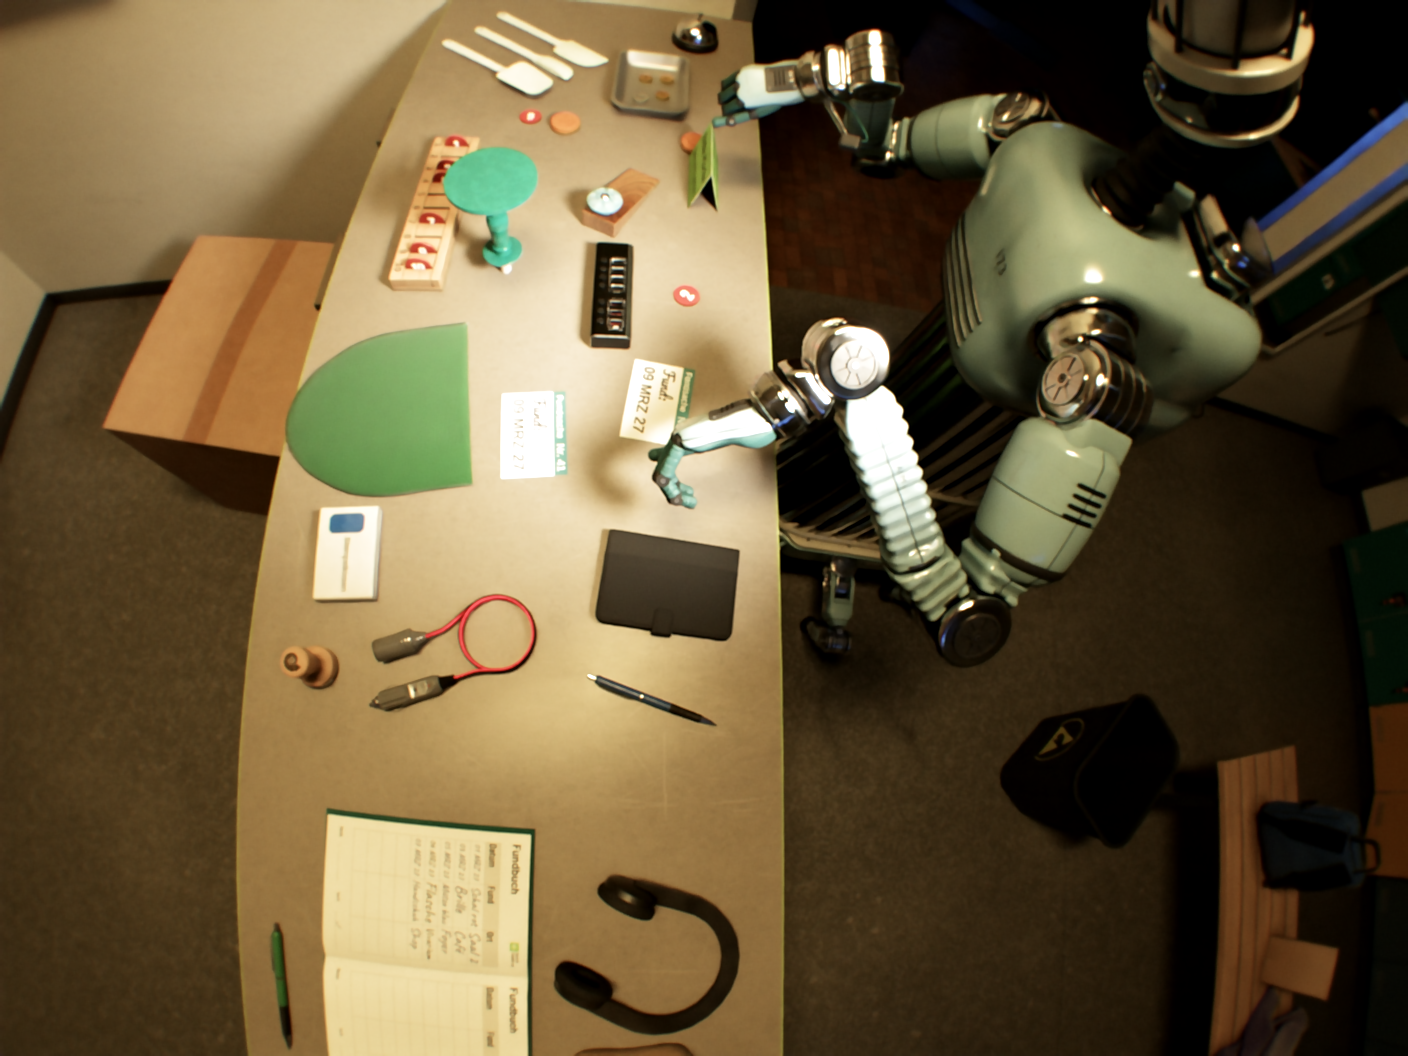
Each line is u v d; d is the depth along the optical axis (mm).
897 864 1522
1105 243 499
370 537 581
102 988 1012
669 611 626
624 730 603
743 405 523
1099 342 527
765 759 622
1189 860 1697
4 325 1186
